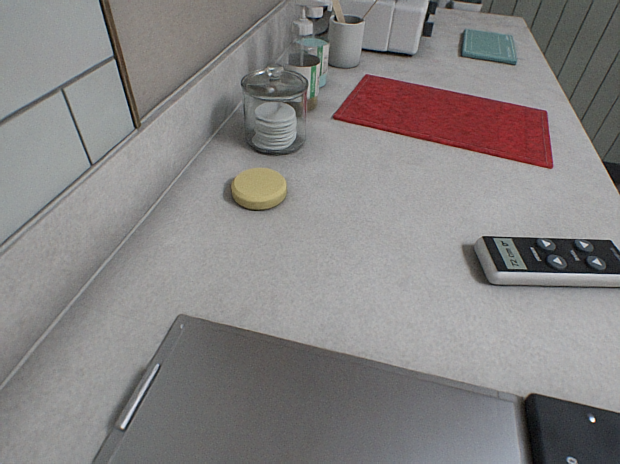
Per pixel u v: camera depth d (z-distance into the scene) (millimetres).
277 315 370
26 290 316
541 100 750
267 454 268
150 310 367
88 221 371
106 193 388
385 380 310
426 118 664
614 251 424
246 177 492
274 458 266
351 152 583
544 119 683
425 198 510
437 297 394
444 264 427
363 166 557
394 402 298
